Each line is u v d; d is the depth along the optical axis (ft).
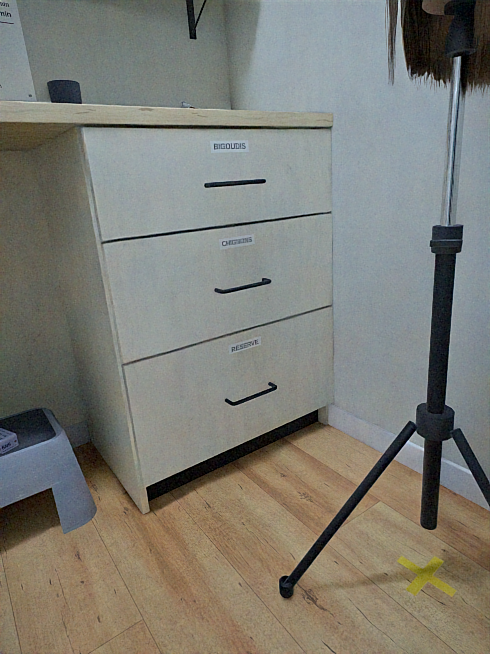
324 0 3.483
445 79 2.188
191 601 2.749
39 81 3.716
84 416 4.512
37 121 2.464
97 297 3.142
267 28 4.055
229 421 3.733
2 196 3.702
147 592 2.834
